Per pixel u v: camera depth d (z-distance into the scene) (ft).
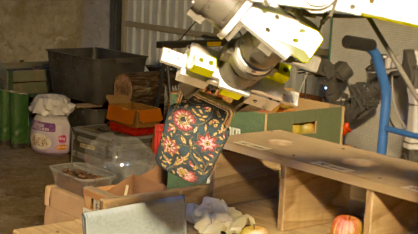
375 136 12.365
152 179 10.916
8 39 26.536
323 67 11.518
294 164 6.276
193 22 23.945
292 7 4.073
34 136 20.874
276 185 7.328
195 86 4.499
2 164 19.871
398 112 12.045
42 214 16.367
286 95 4.562
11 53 26.668
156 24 25.074
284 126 8.693
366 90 11.489
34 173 19.211
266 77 4.469
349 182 5.920
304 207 6.535
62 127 20.624
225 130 4.736
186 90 4.572
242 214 6.839
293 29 4.058
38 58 27.193
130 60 21.045
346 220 6.073
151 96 20.417
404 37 11.829
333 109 9.037
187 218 6.546
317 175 6.552
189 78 4.428
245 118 8.718
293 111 8.729
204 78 4.438
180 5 24.350
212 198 6.636
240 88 4.382
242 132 8.771
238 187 7.102
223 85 4.378
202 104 4.686
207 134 4.772
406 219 6.040
